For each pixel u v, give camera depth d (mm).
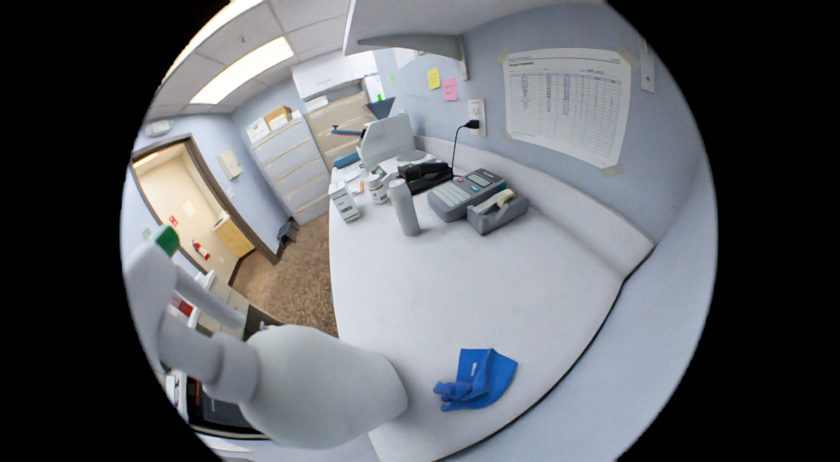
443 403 149
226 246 1874
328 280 1497
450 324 230
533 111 257
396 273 321
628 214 160
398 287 297
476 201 388
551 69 162
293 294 1432
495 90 307
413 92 633
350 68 1509
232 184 1267
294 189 2097
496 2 93
